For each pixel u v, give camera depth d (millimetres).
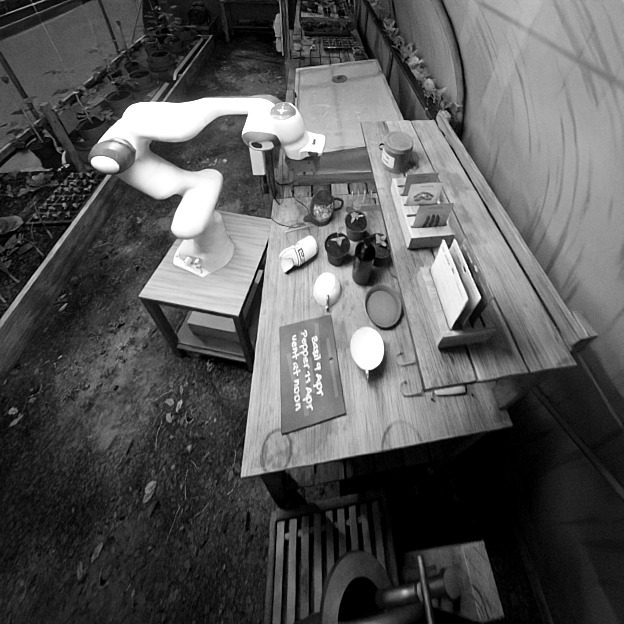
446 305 545
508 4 500
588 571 760
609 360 696
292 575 824
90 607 884
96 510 1024
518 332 579
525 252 664
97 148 770
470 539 1028
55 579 917
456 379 513
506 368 531
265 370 812
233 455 1145
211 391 1290
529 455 956
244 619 886
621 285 618
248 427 722
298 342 863
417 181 752
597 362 728
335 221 1211
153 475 1092
